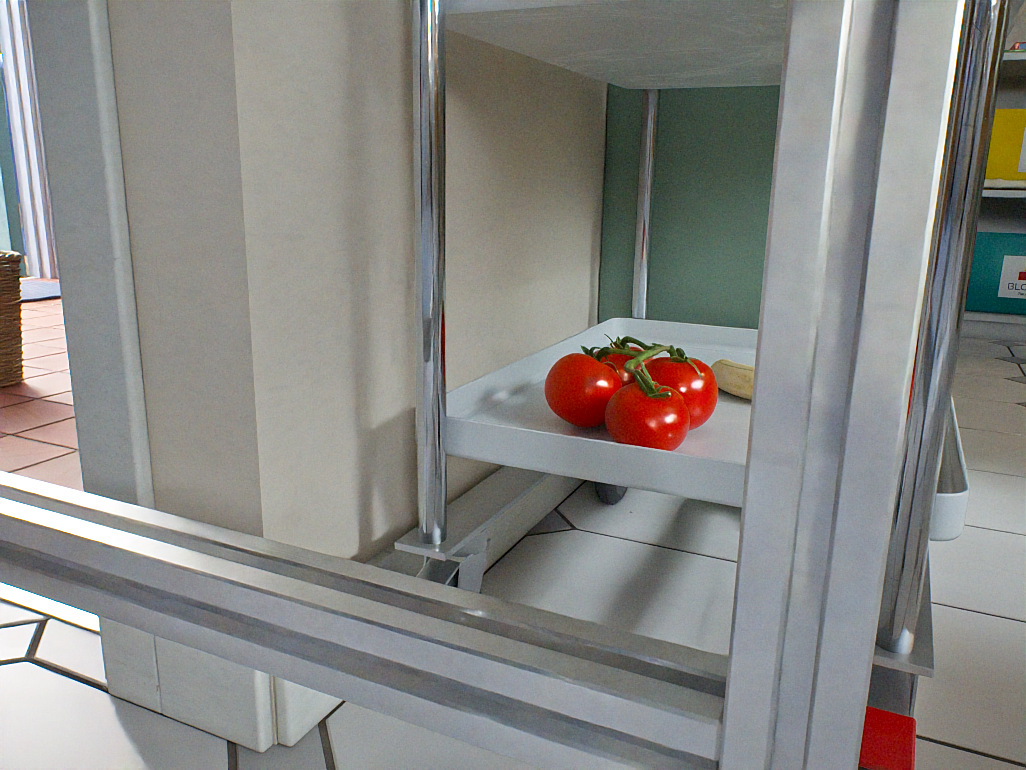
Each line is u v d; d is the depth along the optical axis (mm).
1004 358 1959
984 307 2205
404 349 686
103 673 673
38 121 2943
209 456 559
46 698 640
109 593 413
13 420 1342
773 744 283
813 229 234
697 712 285
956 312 432
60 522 430
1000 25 398
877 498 242
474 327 796
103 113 517
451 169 721
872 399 237
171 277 539
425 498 604
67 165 538
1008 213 2400
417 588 367
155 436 578
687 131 1017
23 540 434
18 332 1547
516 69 812
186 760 575
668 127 1026
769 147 980
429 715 336
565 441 569
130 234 547
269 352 537
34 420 1344
